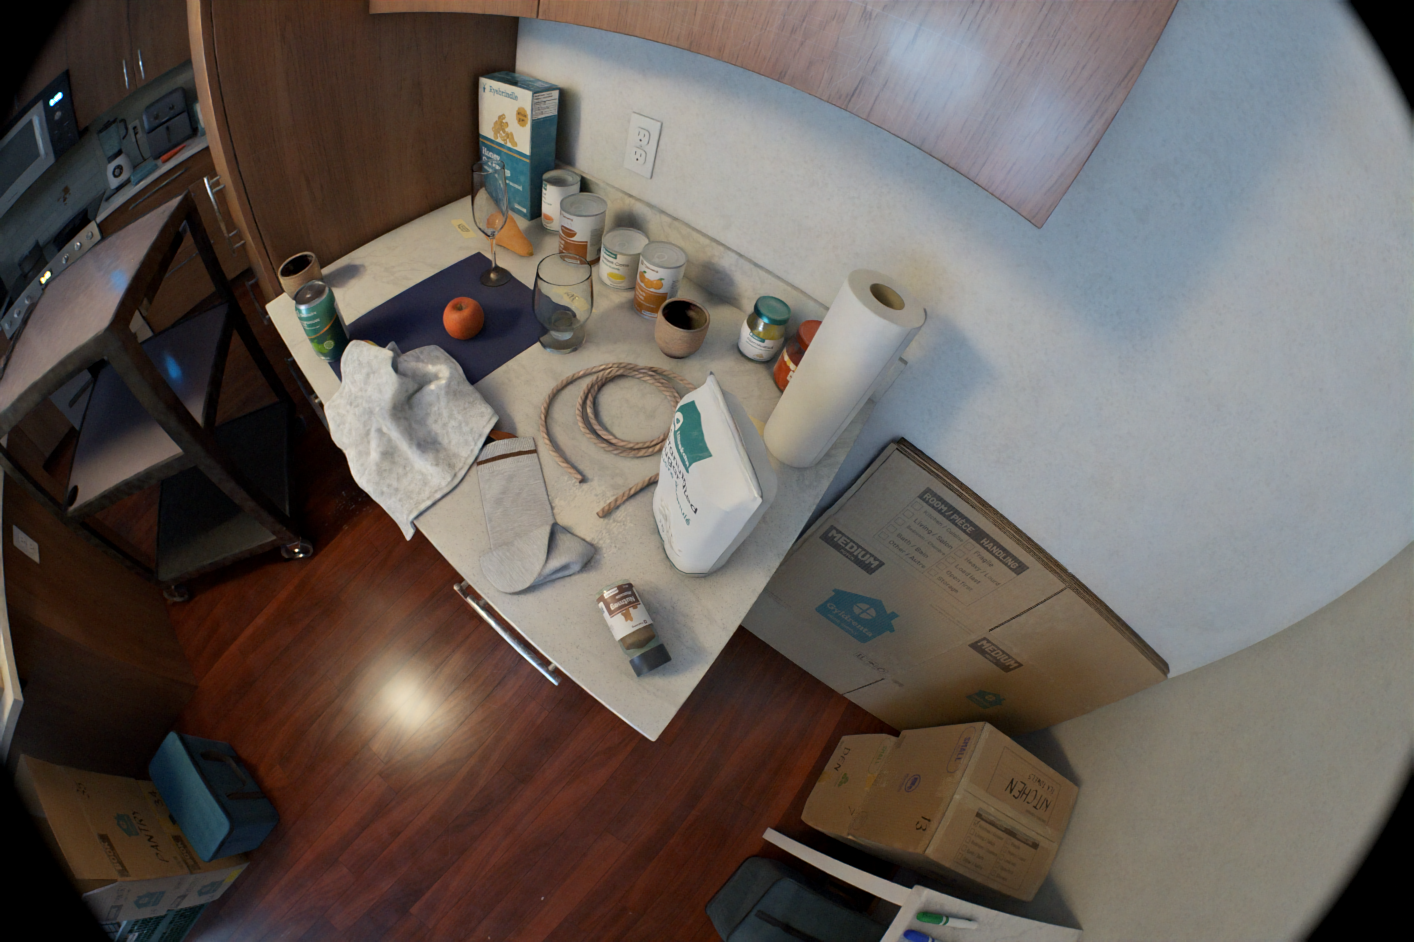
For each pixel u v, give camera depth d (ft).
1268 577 1.308
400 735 3.129
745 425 1.380
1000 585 2.602
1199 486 1.517
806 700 4.295
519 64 2.333
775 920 2.345
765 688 4.290
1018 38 0.520
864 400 1.768
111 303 1.051
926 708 3.761
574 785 3.353
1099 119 0.525
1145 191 1.092
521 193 2.647
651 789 3.492
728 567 1.792
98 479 1.419
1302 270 0.678
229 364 4.505
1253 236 0.817
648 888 2.903
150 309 3.537
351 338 1.928
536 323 2.264
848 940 2.262
